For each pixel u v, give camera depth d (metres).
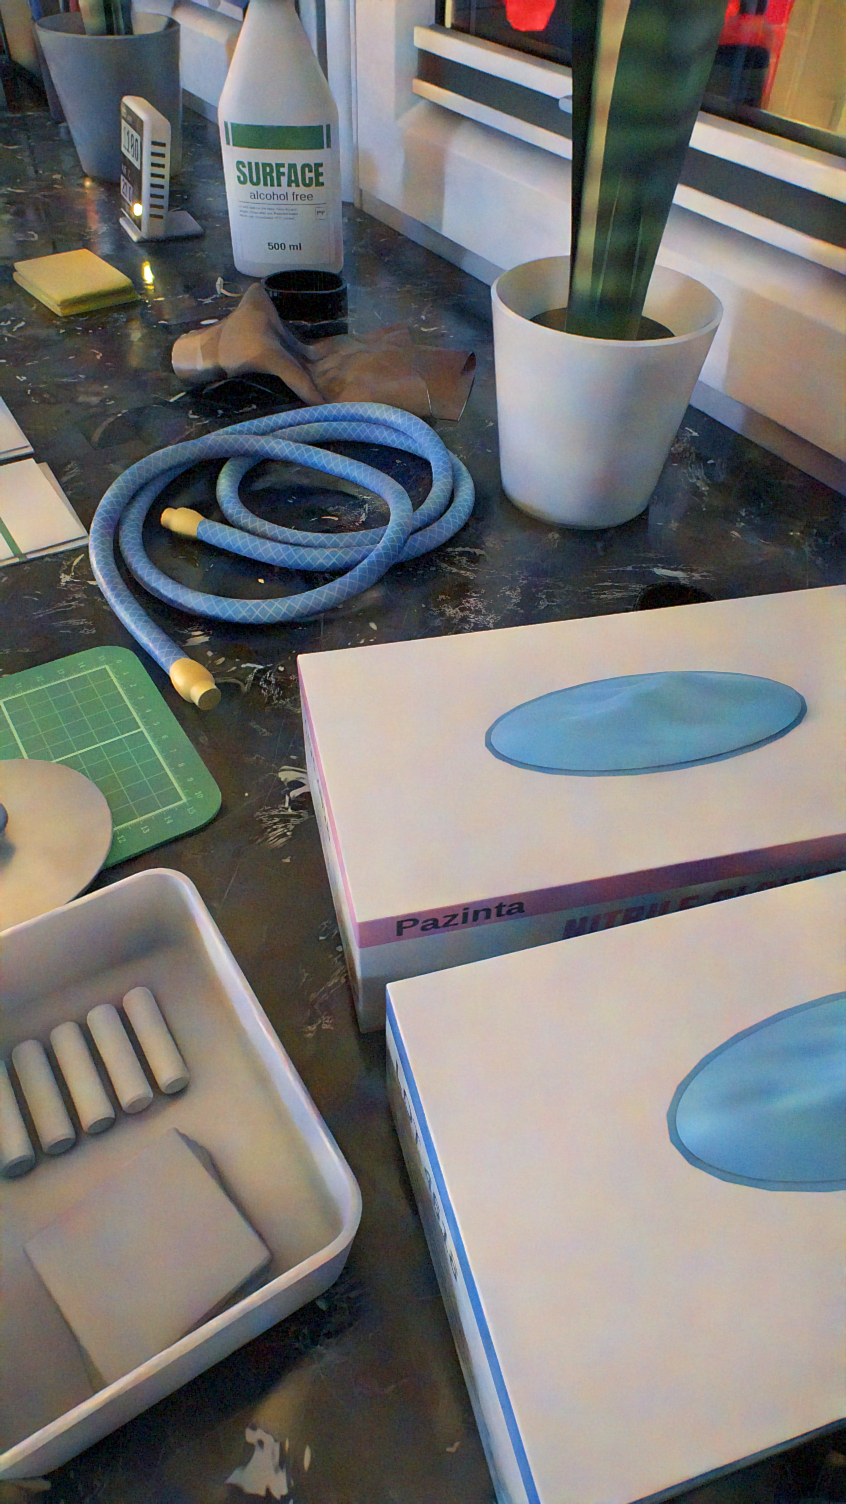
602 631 0.376
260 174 0.750
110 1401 0.216
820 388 0.553
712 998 0.263
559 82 0.639
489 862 0.294
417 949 0.295
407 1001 0.259
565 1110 0.239
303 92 0.717
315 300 0.739
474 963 0.268
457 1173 0.228
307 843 0.385
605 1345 0.204
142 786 0.400
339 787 0.313
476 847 0.298
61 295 0.730
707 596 0.475
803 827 0.308
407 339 0.682
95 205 0.929
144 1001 0.319
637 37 0.397
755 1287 0.213
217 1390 0.254
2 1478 0.216
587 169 0.452
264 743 0.423
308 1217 0.282
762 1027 0.257
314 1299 0.270
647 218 0.456
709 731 0.330
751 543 0.550
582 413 0.491
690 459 0.616
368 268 0.835
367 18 0.790
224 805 0.397
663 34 0.395
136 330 0.727
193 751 0.415
